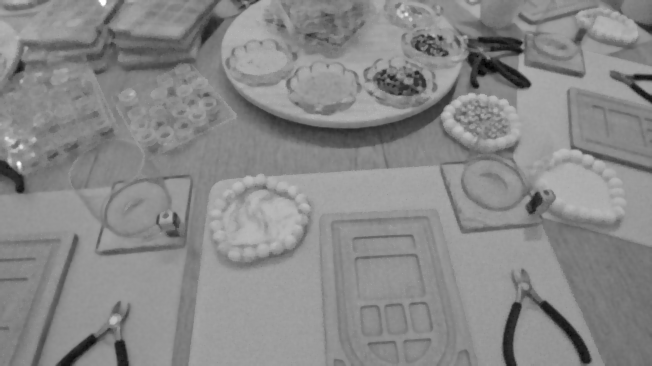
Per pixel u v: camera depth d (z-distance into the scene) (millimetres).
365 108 496
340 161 488
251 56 554
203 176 473
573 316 365
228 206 436
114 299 376
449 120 507
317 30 591
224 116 539
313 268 398
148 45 592
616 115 532
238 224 422
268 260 404
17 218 434
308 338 355
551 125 528
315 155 494
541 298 370
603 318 364
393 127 525
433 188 461
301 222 412
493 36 647
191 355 345
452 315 359
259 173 476
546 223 432
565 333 355
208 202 448
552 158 467
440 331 349
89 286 384
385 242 409
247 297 379
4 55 580
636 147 490
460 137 501
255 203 439
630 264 399
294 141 509
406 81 510
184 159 490
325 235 411
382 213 428
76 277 390
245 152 498
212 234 422
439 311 360
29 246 403
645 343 349
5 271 385
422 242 405
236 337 355
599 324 361
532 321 363
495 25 668
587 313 368
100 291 381
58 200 450
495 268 397
